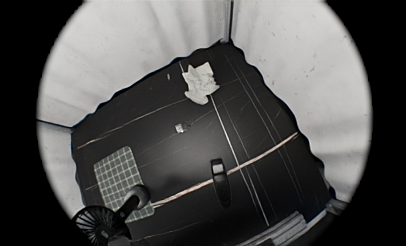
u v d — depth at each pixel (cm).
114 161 46.3
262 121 44.7
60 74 29.7
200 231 36.1
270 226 33.8
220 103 48.4
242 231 34.6
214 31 51.2
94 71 39.8
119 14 27.7
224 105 48.0
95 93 47.2
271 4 25.3
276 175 38.8
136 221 38.7
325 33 17.9
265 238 29.9
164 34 43.5
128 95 54.8
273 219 34.5
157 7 32.5
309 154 39.0
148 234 36.9
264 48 40.3
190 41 51.1
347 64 17.5
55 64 26.3
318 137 35.0
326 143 31.5
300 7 19.5
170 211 39.1
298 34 23.9
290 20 24.3
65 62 29.1
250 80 49.9
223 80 51.2
